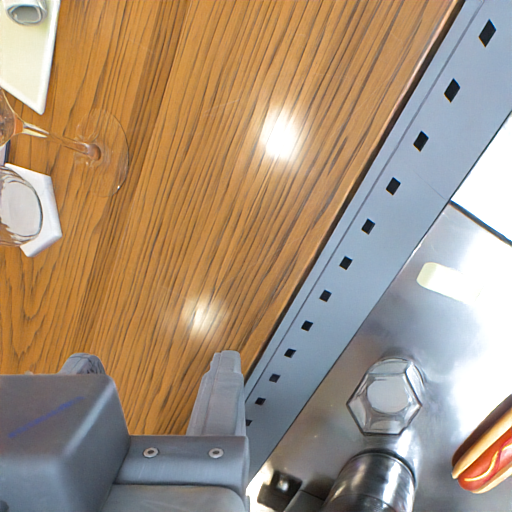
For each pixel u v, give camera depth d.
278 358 0.417
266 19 0.297
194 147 0.351
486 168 0.335
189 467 0.105
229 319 0.401
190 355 0.435
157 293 0.421
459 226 0.357
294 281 0.362
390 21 0.271
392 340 0.416
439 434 0.434
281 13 0.292
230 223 0.364
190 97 0.337
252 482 0.559
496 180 0.336
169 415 0.479
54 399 0.090
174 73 0.335
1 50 0.417
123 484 0.105
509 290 0.361
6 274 0.549
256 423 0.477
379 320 0.413
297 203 0.337
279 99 0.313
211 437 0.114
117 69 0.391
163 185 0.375
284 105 0.313
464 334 0.388
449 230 0.361
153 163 0.370
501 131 0.323
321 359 0.438
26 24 0.389
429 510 0.473
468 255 0.363
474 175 0.340
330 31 0.285
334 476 0.505
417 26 0.267
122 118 0.407
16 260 0.533
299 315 0.387
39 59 0.405
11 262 0.537
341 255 0.356
